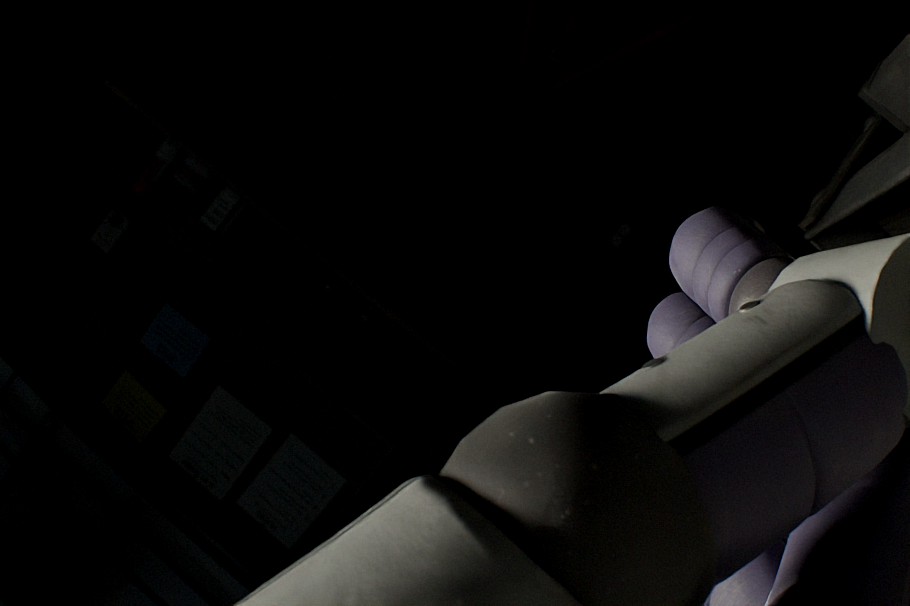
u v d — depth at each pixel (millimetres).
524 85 2550
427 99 2970
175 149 2934
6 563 2687
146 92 2930
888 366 81
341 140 2986
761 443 77
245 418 2932
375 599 67
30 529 3064
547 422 76
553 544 70
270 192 2995
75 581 2937
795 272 97
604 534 70
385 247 2945
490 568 68
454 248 2924
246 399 2937
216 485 2924
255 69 3035
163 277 2996
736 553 77
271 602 70
